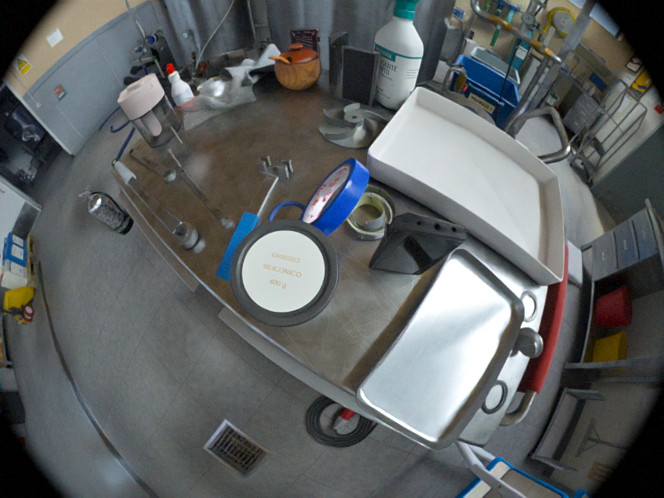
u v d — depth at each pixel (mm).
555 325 223
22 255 945
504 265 257
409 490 653
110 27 1000
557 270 217
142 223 333
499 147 334
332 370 220
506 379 199
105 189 1436
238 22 1115
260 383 933
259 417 864
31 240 1206
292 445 807
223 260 258
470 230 265
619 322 502
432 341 227
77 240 1243
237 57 2225
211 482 660
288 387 929
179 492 575
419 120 356
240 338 1014
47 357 771
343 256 267
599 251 850
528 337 185
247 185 306
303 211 273
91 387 786
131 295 1078
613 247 675
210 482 659
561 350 865
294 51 321
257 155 328
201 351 981
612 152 927
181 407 849
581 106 1247
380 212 287
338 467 752
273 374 952
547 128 1790
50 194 1595
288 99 385
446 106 342
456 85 925
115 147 1682
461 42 747
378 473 725
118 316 1021
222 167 322
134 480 525
